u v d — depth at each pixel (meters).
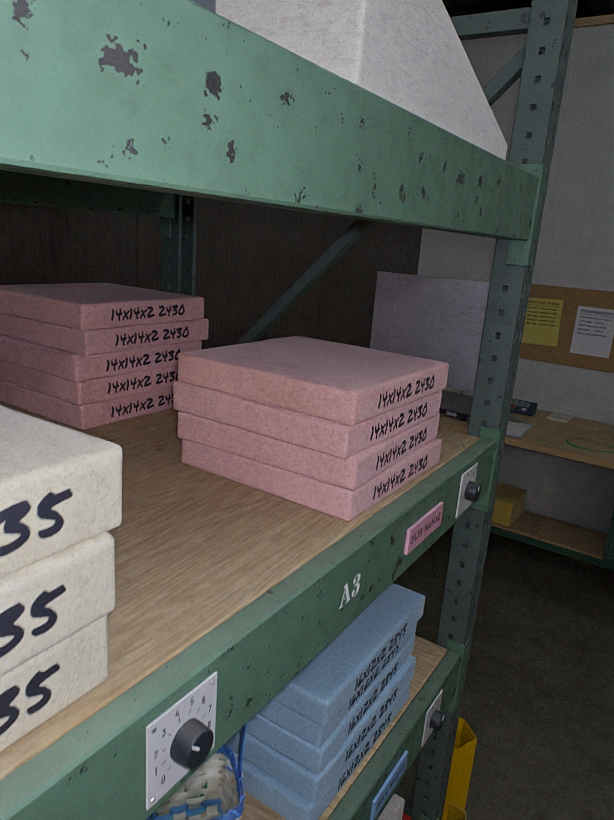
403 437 1.039
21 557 0.454
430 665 1.476
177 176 0.443
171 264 1.832
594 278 3.556
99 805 0.511
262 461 0.989
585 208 3.516
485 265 3.883
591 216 3.507
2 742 0.479
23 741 0.495
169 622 0.658
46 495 0.459
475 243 3.892
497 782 2.199
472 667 2.796
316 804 1.039
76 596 0.500
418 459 1.108
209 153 0.465
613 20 3.265
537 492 3.962
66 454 0.486
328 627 0.824
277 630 0.707
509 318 1.320
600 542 3.616
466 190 0.920
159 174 0.429
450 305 1.465
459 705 1.631
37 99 0.346
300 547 0.839
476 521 1.446
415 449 1.104
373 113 0.652
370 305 3.662
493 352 1.352
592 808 2.124
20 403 1.346
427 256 4.080
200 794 1.050
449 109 0.882
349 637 1.149
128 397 1.322
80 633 0.525
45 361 1.243
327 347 1.208
